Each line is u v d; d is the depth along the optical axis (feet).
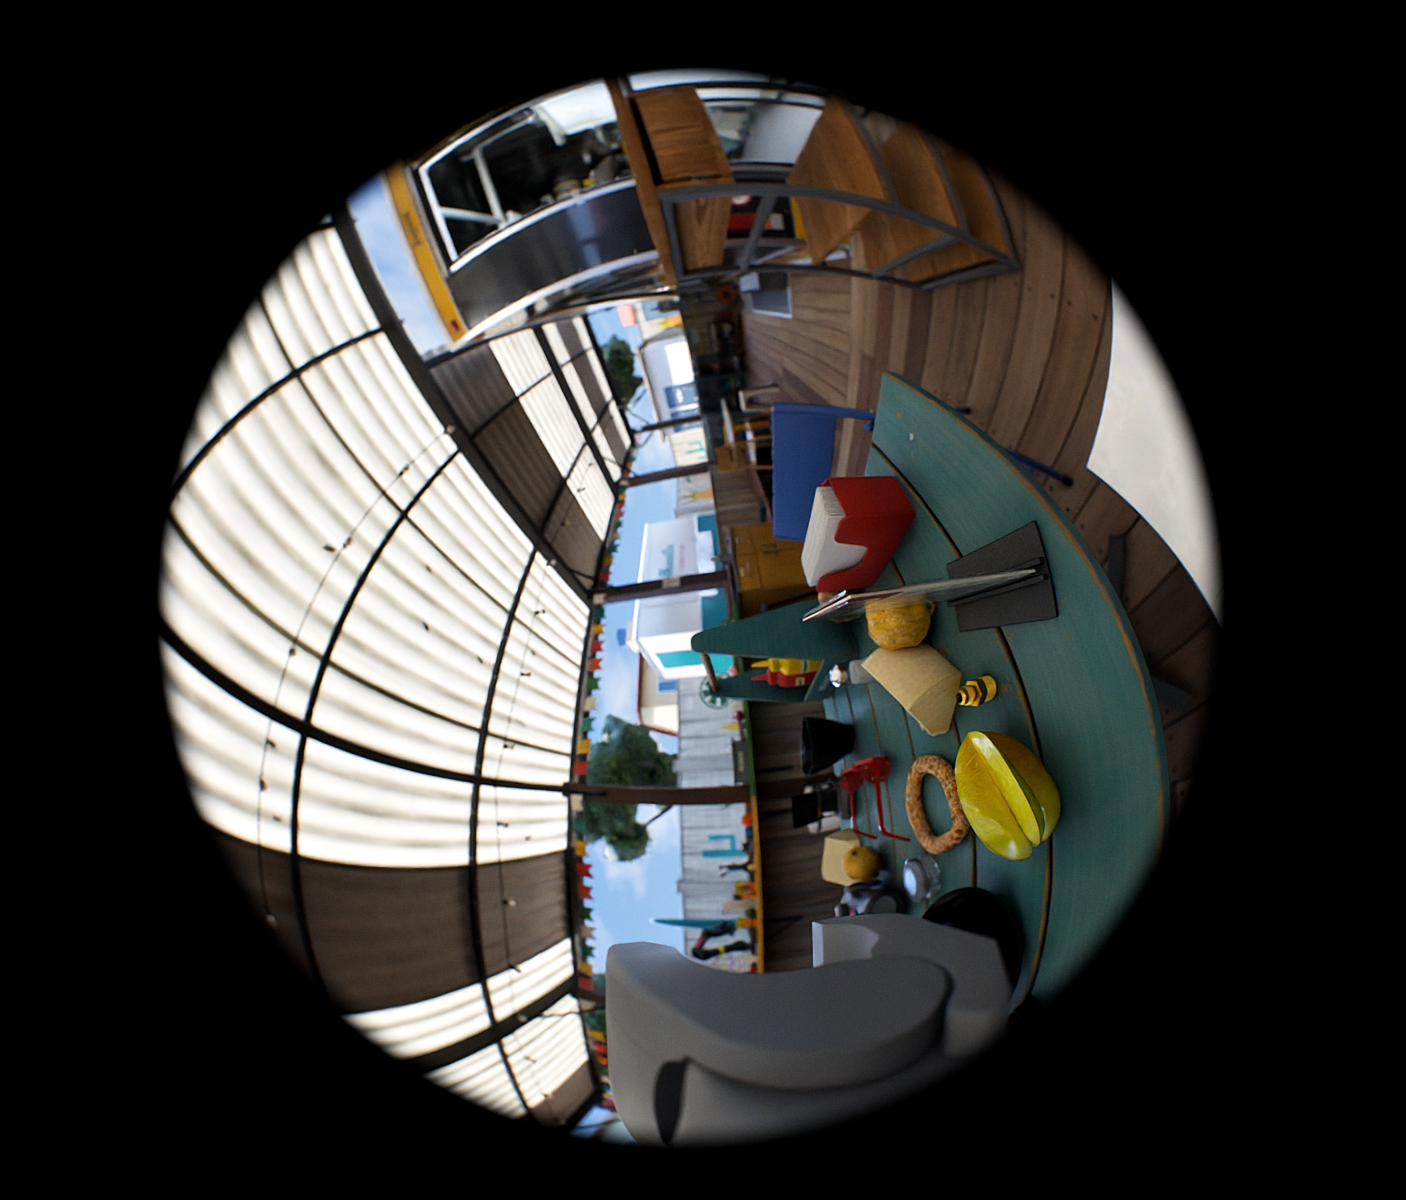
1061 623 0.282
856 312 2.950
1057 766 0.239
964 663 0.632
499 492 6.372
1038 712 0.332
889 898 0.721
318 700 1.911
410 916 1.706
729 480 12.668
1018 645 0.416
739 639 1.680
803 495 2.330
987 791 0.345
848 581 1.198
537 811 6.424
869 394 3.788
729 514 11.377
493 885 3.895
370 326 1.717
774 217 1.758
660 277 8.448
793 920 4.038
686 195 0.606
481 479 5.934
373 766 2.630
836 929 0.199
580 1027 2.656
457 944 2.149
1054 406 0.776
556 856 6.372
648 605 17.844
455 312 2.462
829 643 1.548
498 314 2.825
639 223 1.936
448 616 5.074
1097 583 0.183
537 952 3.729
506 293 2.536
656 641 17.011
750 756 5.506
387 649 3.522
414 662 4.103
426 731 3.983
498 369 6.319
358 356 1.820
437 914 2.237
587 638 10.884
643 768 30.421
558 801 7.299
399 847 2.381
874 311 2.532
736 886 4.158
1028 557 0.358
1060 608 0.284
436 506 4.857
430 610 4.651
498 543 6.920
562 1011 2.775
